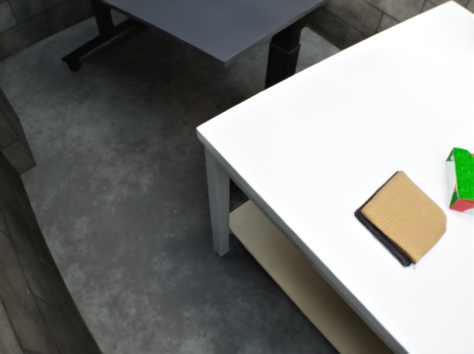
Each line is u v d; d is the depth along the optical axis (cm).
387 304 54.6
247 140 72.6
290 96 80.5
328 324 98.5
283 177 68.0
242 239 113.0
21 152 141.5
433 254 59.9
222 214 103.0
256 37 88.4
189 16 93.4
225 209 101.8
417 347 50.3
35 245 112.9
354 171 69.6
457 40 103.0
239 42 86.8
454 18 112.5
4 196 105.5
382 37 98.2
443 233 60.7
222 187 90.3
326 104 79.7
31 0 184.2
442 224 61.3
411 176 69.6
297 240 62.8
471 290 55.7
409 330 52.0
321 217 63.5
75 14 214.4
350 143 73.6
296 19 97.2
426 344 50.5
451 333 51.4
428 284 56.6
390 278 57.3
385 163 71.1
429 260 59.2
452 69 92.6
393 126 77.2
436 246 60.8
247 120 75.7
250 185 66.8
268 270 107.6
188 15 93.7
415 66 91.2
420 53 95.4
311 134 74.4
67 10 207.9
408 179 67.5
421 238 59.5
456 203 62.9
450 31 106.0
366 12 177.4
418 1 146.8
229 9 96.2
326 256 59.4
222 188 90.7
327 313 100.4
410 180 67.6
